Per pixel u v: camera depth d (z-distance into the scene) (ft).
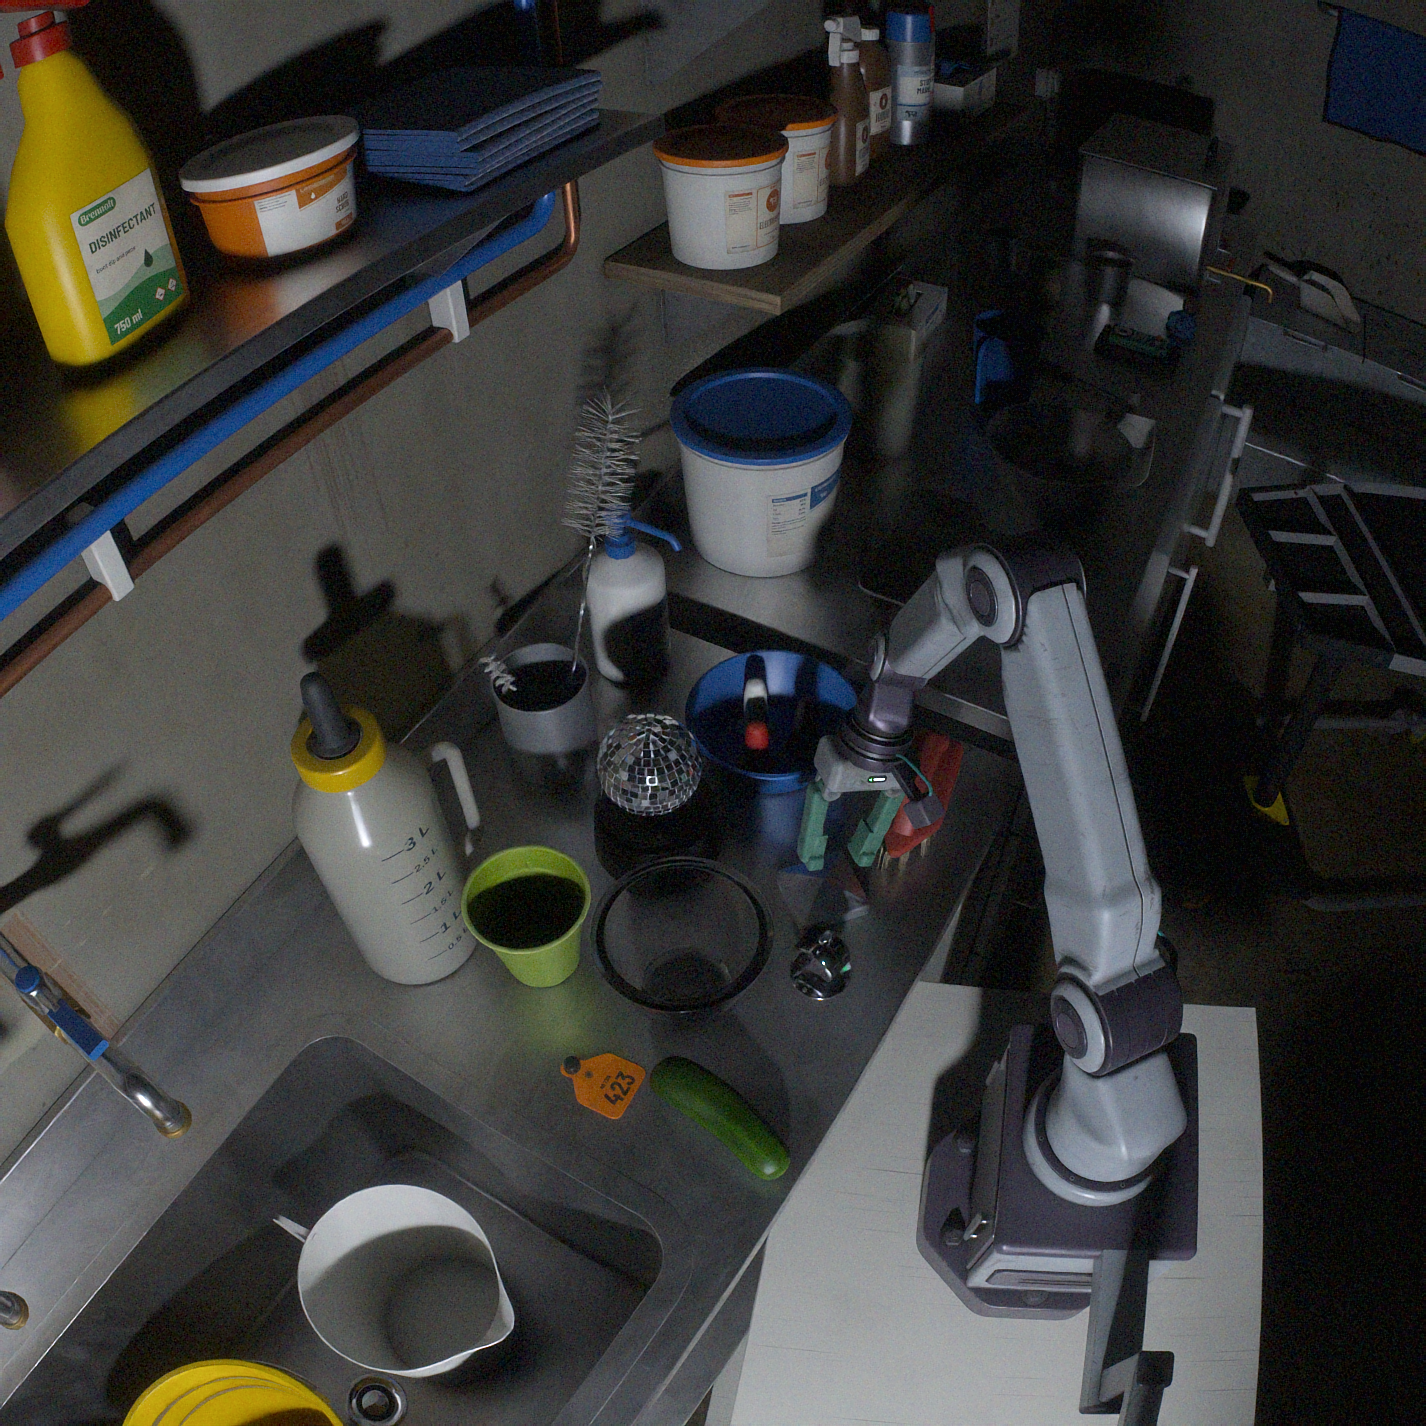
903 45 4.236
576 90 2.386
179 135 2.096
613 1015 3.312
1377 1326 4.468
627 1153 2.992
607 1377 2.518
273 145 2.051
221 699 2.973
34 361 1.914
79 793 2.601
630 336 4.108
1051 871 2.296
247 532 2.834
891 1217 3.054
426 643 3.744
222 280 2.056
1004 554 2.148
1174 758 7.025
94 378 1.807
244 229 1.977
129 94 1.923
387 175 2.289
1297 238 8.660
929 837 3.646
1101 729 2.131
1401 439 7.998
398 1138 3.868
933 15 4.345
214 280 2.063
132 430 1.679
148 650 2.666
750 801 3.858
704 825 3.571
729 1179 2.919
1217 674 8.037
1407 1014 5.833
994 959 6.513
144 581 2.574
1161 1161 2.342
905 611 2.821
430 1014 3.337
